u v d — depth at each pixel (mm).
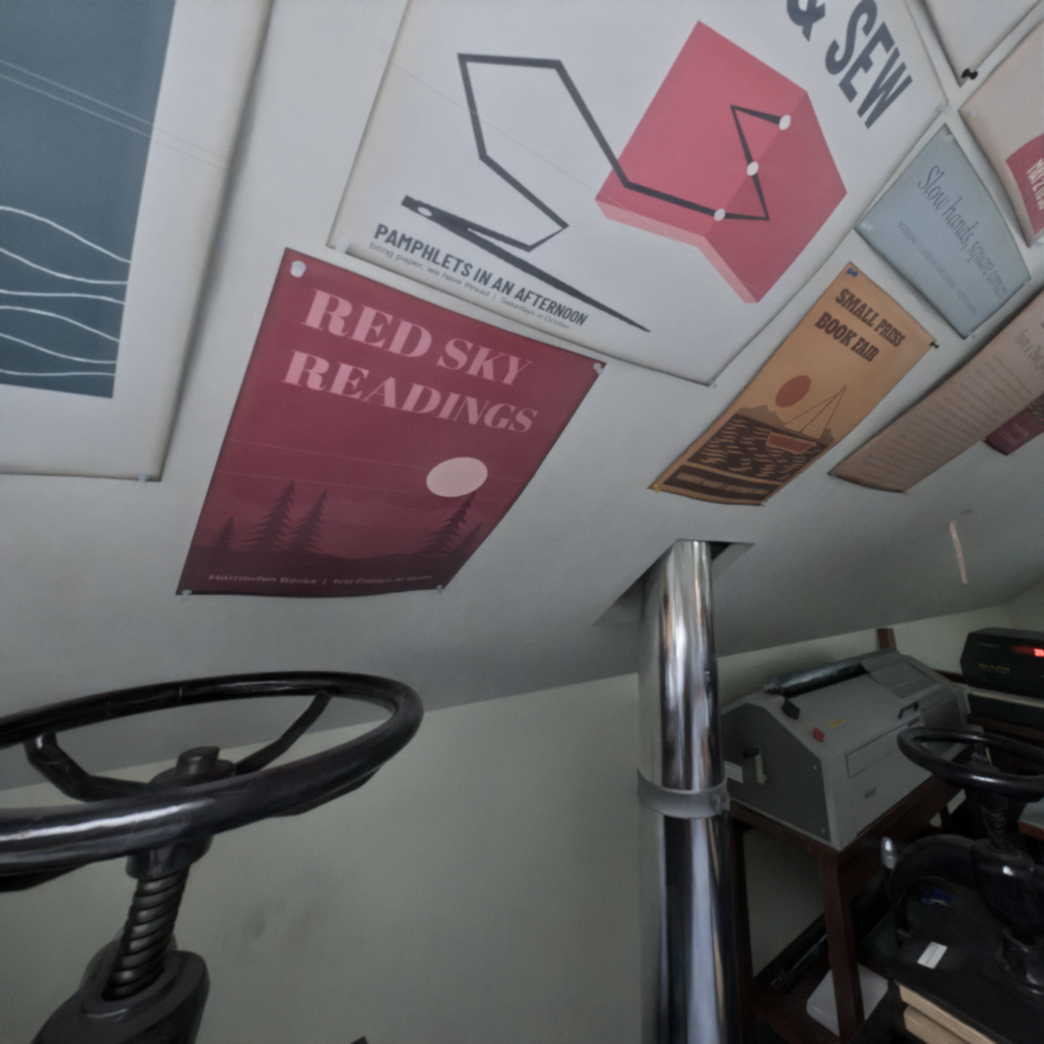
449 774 1098
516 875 1130
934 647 3160
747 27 377
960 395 967
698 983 811
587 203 424
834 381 776
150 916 341
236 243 363
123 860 763
